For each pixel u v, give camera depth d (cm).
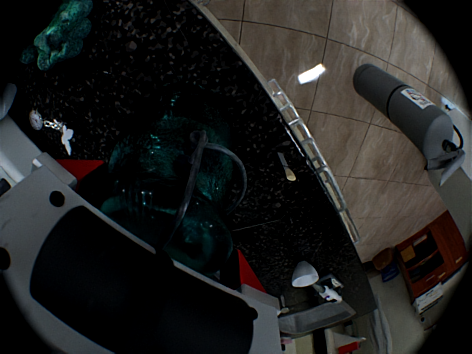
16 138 17.7
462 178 75.5
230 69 18.8
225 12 79.7
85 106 19.8
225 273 12.8
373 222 177.5
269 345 7.0
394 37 78.4
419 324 152.2
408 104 61.7
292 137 23.6
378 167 137.4
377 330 165.8
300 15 79.5
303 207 30.5
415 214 176.7
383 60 89.4
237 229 32.5
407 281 184.2
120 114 21.0
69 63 16.3
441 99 97.1
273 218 31.7
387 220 177.7
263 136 23.5
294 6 76.6
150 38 16.3
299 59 94.7
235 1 76.0
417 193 156.7
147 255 5.5
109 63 17.3
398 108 67.4
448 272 137.9
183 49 17.3
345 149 128.3
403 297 193.2
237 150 24.5
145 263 5.1
